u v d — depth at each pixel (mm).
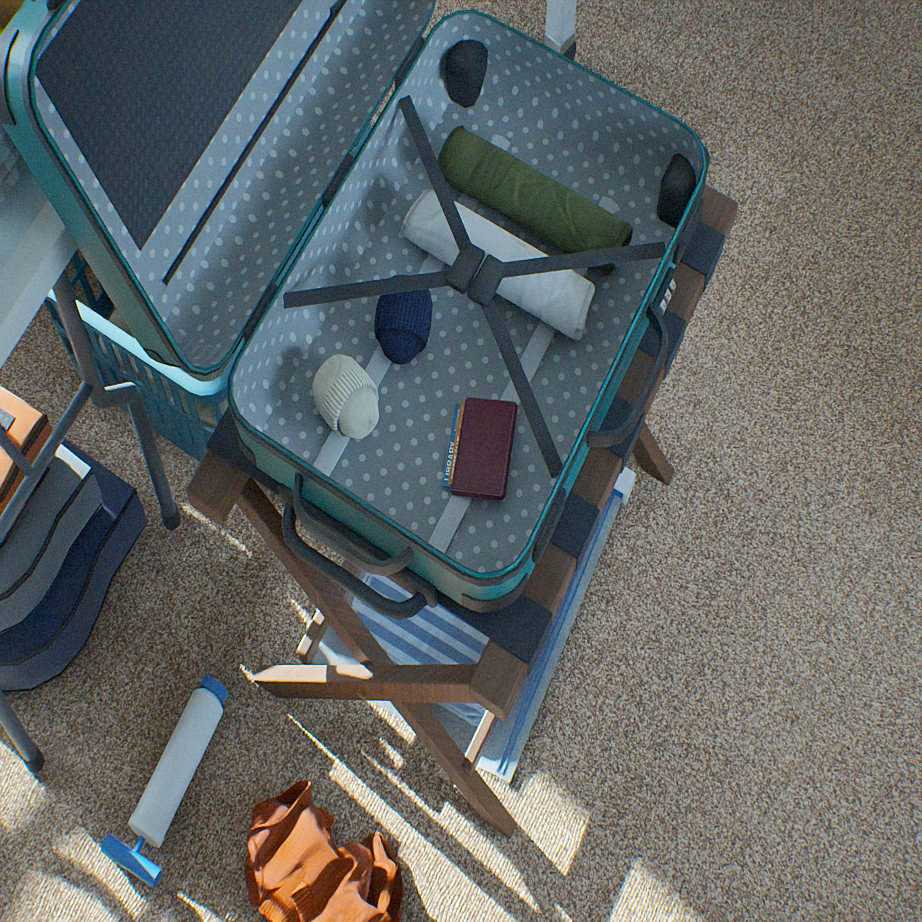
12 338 1452
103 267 1446
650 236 1713
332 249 1670
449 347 1657
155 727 2028
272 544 1701
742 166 2391
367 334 1664
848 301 2289
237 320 1562
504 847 1959
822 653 2061
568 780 1995
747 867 1944
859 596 2094
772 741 2012
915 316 2277
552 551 1578
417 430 1616
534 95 1768
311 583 1720
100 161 1480
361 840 1965
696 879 1939
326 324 1670
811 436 2196
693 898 1929
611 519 2146
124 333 1982
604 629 2080
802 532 2135
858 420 2206
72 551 2020
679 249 1611
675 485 2167
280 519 1685
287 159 1671
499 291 1644
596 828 1968
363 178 1678
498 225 1721
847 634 2072
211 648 2074
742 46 2491
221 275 1612
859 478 2168
